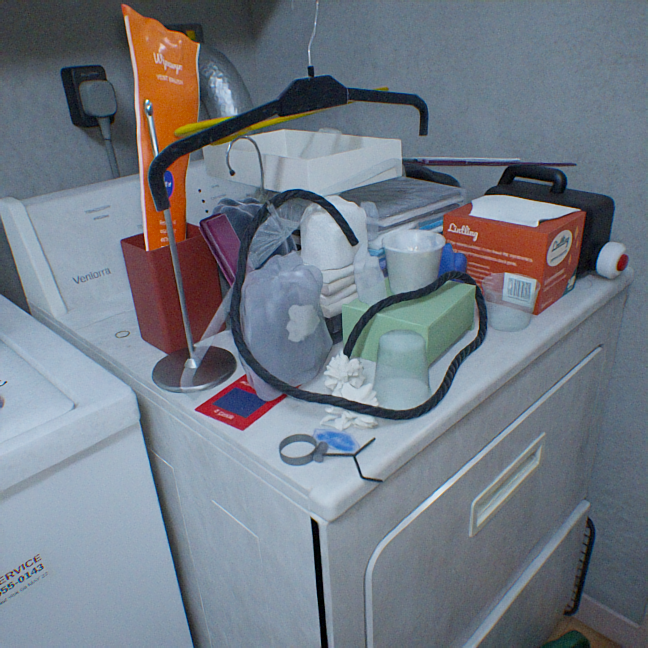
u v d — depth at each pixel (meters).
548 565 1.131
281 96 0.722
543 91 1.049
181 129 0.686
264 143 1.043
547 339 0.805
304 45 1.404
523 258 0.833
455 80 1.161
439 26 1.144
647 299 1.050
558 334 0.826
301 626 0.685
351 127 1.392
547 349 0.816
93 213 0.987
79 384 0.763
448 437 0.695
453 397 0.682
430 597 0.790
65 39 1.207
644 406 1.125
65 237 0.957
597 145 1.017
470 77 1.137
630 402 1.142
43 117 1.221
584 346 0.944
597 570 1.345
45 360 0.825
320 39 1.363
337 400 0.611
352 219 0.751
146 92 0.742
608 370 1.077
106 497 0.769
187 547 0.873
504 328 0.823
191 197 1.105
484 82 1.120
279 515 0.623
